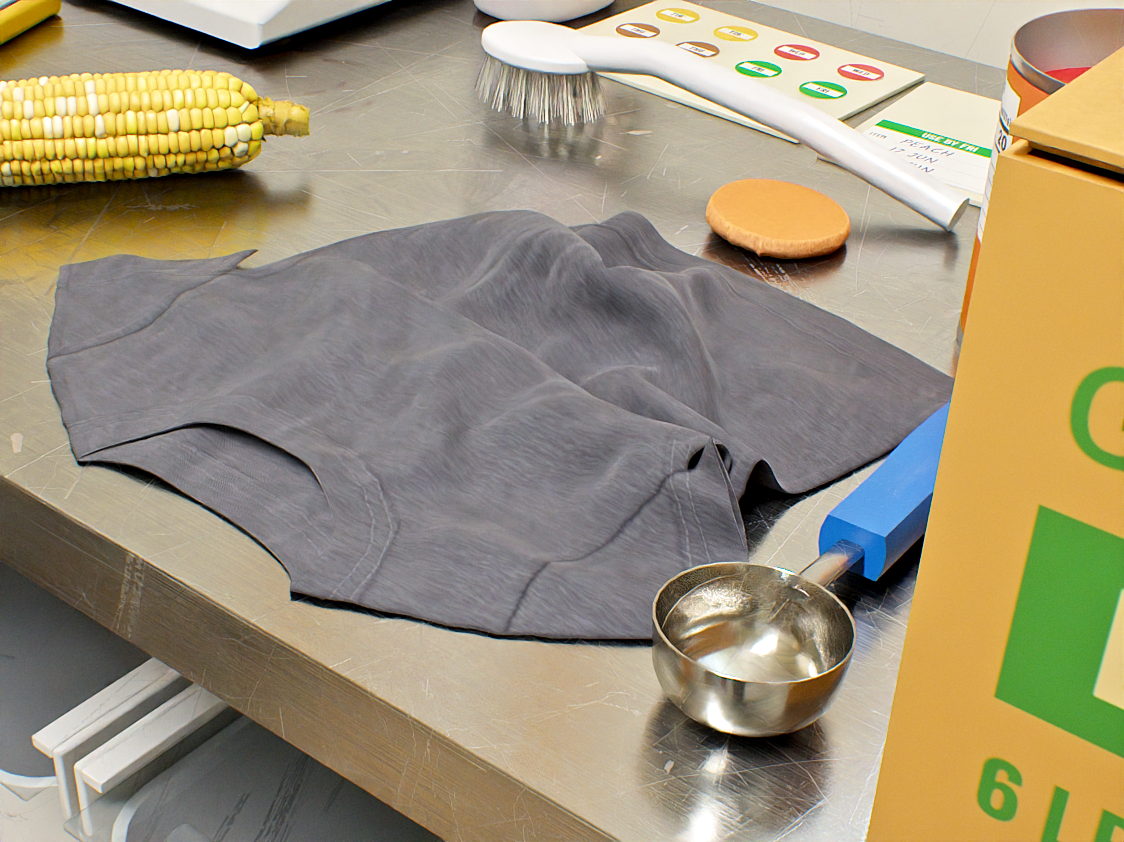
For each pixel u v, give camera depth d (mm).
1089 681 365
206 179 749
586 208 739
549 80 851
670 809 438
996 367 347
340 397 591
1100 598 355
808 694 441
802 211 720
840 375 621
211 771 751
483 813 461
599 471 548
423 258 677
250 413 575
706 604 486
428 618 497
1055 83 564
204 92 725
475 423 576
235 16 867
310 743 502
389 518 536
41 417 582
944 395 612
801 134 749
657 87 855
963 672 386
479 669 481
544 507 544
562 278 630
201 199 732
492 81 861
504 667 482
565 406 563
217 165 742
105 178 733
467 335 603
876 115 836
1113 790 373
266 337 623
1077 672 366
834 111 838
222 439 571
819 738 463
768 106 754
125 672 1107
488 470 560
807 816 438
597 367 614
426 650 487
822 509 554
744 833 432
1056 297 332
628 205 744
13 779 725
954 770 400
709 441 522
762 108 756
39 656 1040
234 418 570
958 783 401
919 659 392
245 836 788
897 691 401
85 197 729
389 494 546
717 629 488
